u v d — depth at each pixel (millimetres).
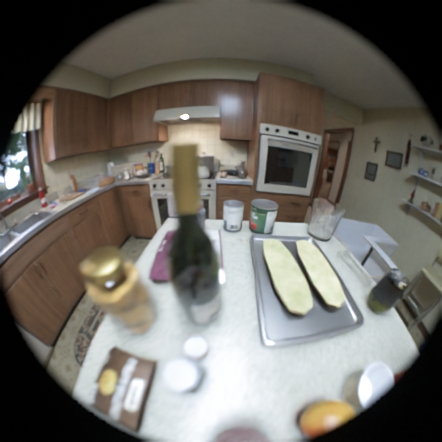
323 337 198
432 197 568
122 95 1166
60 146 730
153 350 188
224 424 81
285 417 83
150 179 1497
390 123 943
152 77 1070
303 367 162
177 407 101
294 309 250
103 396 66
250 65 1044
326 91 1324
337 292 274
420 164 666
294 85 979
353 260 403
